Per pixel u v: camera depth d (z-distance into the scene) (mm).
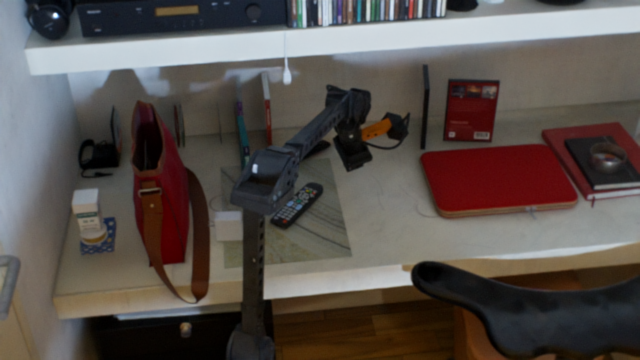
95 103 2167
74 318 1950
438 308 2726
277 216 1927
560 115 2310
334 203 1997
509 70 2261
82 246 1749
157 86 2158
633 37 2244
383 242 1880
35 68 1722
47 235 1760
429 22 1768
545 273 2139
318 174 2096
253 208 1492
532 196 1958
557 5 1806
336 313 2716
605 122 2276
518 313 1662
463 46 2197
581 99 2350
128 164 2153
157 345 1930
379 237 1894
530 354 1597
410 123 2291
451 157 2097
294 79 2196
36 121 1749
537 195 1961
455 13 1795
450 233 1901
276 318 2702
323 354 2572
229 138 2245
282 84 2201
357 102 1868
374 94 2255
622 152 2041
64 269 1819
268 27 1755
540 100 2334
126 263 1831
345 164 1998
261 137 2246
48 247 1760
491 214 1948
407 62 2206
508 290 1707
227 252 1857
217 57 1757
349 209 1981
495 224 1925
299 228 1922
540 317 1654
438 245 1868
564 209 1966
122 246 1879
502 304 1680
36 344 1602
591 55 2263
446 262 1830
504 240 1878
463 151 2119
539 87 2307
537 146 2131
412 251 1853
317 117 1761
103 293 1762
